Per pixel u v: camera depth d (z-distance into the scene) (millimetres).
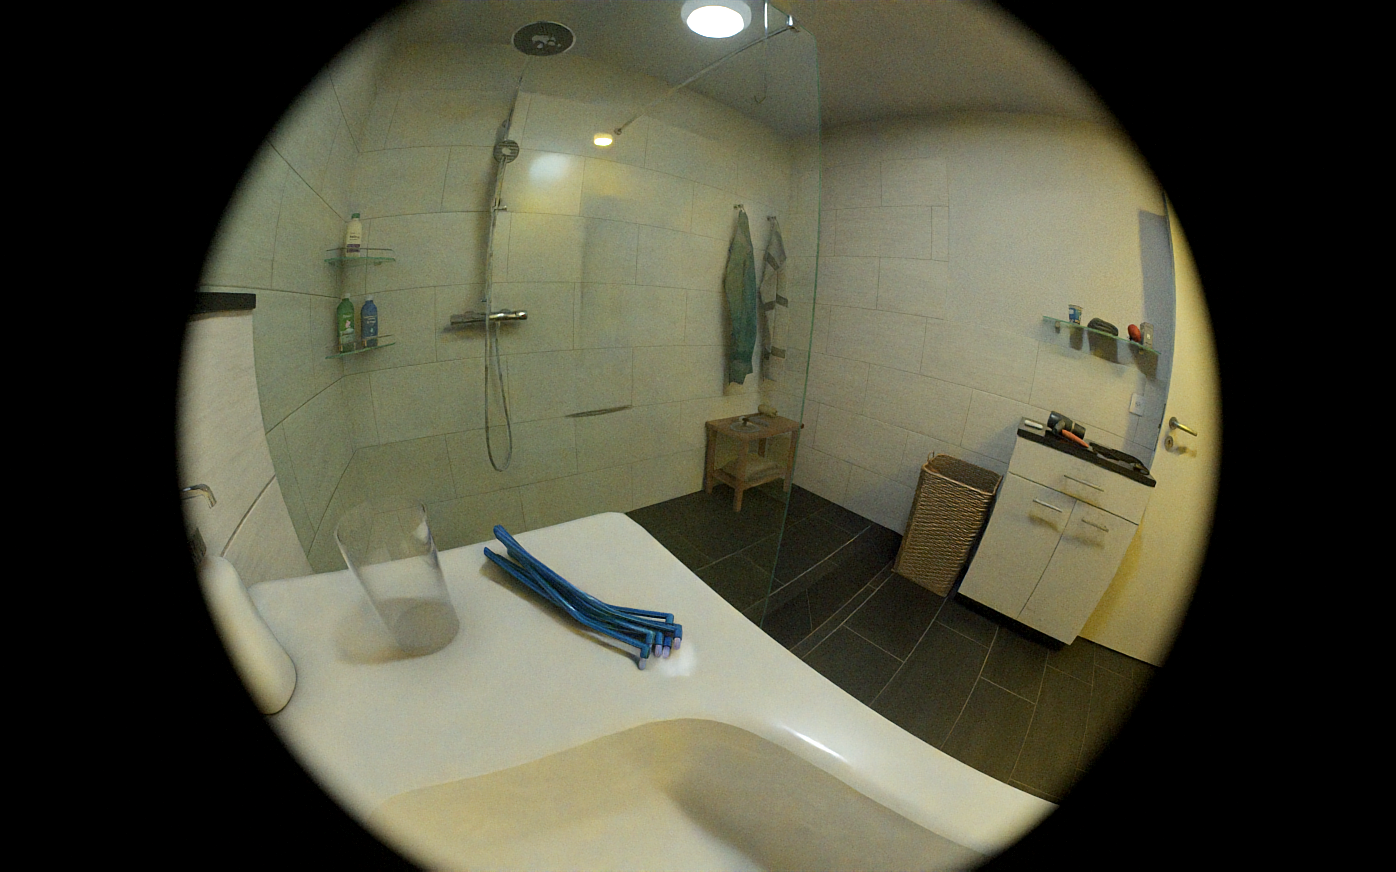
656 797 174
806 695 186
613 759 159
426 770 93
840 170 1707
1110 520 677
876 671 986
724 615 259
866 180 1603
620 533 358
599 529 361
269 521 217
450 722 131
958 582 1391
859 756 136
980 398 1392
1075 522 807
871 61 899
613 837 140
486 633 209
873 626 1201
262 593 133
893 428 1804
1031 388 1173
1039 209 925
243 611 66
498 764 117
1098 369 876
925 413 1643
